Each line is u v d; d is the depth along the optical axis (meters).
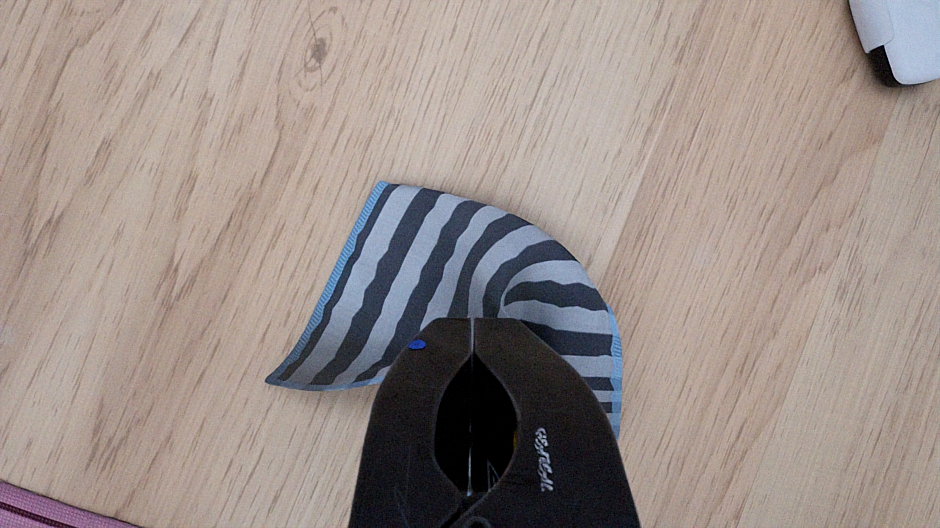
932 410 0.287
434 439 0.137
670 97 0.271
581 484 0.127
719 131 0.274
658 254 0.271
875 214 0.283
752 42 0.275
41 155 0.241
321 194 0.254
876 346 0.283
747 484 0.276
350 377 0.229
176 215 0.247
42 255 0.242
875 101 0.282
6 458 0.240
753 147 0.276
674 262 0.272
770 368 0.277
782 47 0.277
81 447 0.244
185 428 0.248
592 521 0.119
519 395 0.150
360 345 0.254
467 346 0.173
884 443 0.284
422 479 0.127
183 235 0.248
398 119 0.257
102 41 0.244
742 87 0.275
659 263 0.271
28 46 0.241
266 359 0.252
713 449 0.274
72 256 0.243
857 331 0.282
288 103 0.252
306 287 0.253
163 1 0.246
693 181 0.273
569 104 0.266
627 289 0.269
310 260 0.253
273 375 0.231
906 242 0.285
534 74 0.264
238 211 0.250
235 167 0.250
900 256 0.284
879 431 0.284
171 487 0.248
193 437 0.248
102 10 0.244
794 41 0.278
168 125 0.247
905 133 0.284
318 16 0.253
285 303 0.252
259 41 0.251
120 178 0.245
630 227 0.269
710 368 0.274
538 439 0.137
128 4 0.245
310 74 0.253
